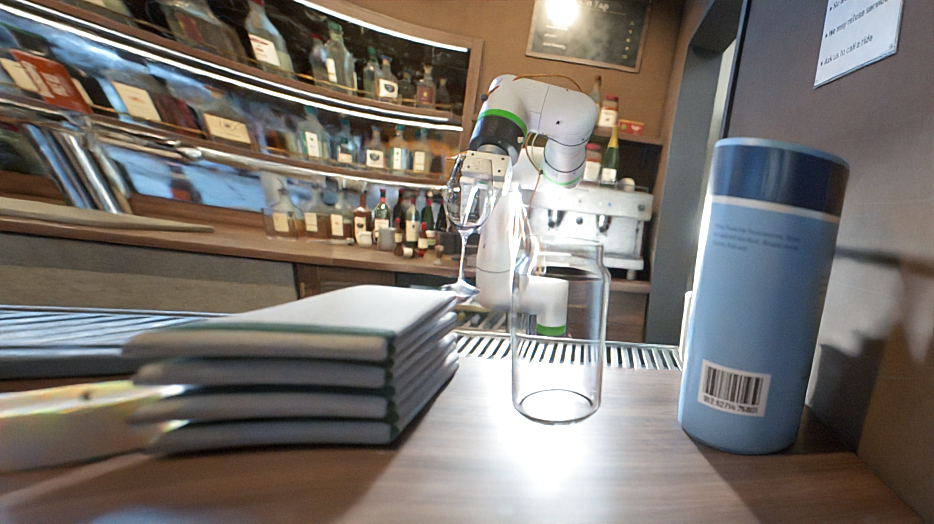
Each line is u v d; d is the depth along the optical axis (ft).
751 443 1.314
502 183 2.293
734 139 1.177
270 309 0.931
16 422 0.766
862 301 1.502
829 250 1.284
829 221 1.238
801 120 2.076
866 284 1.487
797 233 1.186
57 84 4.630
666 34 7.654
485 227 3.789
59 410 0.775
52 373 1.045
